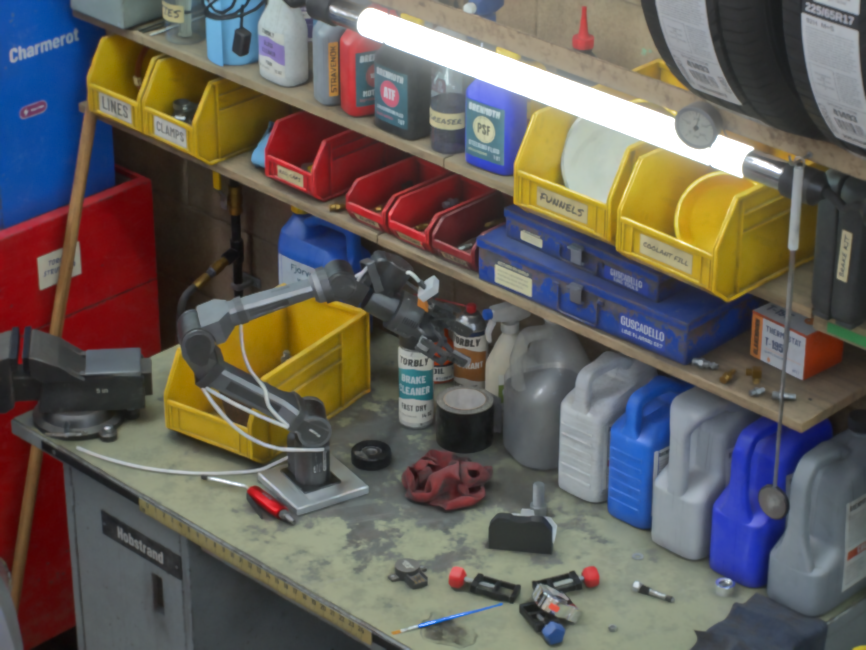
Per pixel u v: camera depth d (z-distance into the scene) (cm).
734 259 403.0
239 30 450.9
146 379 489.0
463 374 495.1
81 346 547.2
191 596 480.3
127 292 551.8
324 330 504.6
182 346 449.6
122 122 510.4
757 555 439.9
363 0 467.0
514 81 410.2
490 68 413.4
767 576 443.4
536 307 448.6
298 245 517.1
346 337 492.8
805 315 404.2
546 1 464.1
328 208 483.0
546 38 467.3
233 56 489.1
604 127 435.4
